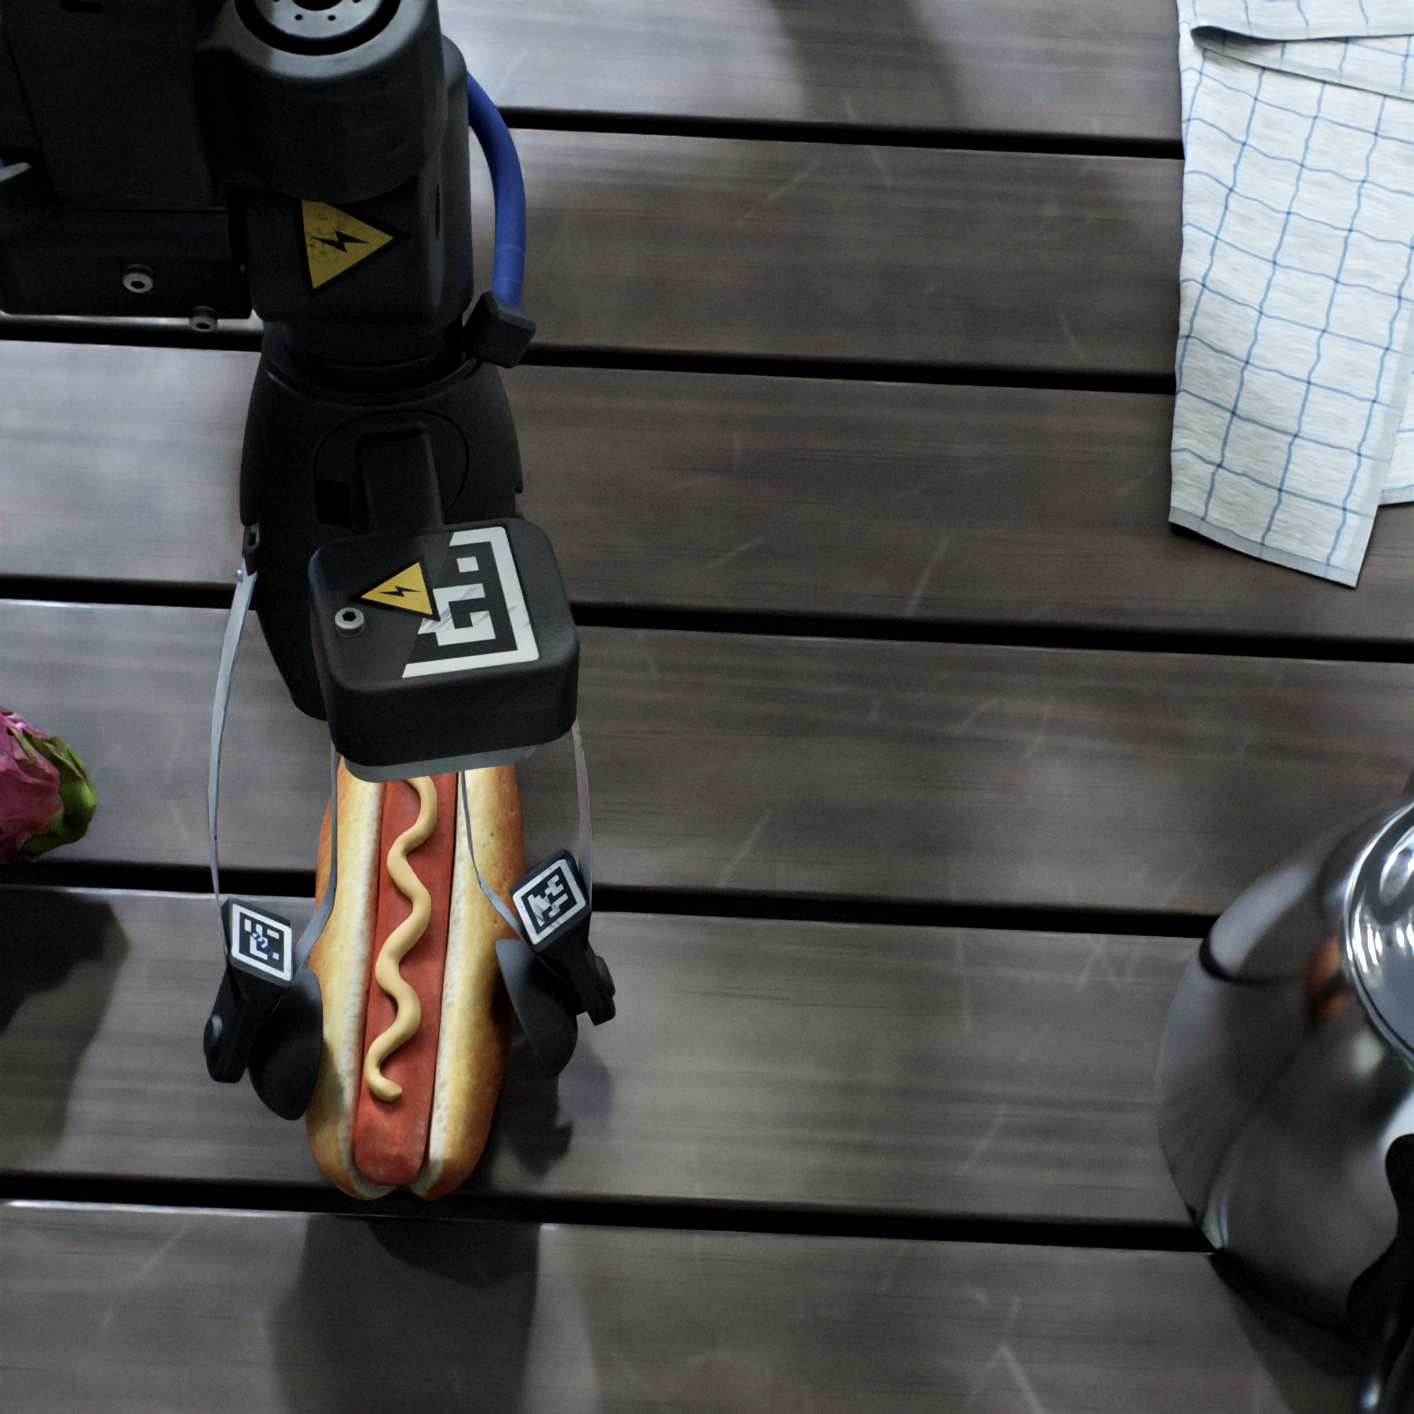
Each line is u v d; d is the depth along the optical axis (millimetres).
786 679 870
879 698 868
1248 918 759
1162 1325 783
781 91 971
